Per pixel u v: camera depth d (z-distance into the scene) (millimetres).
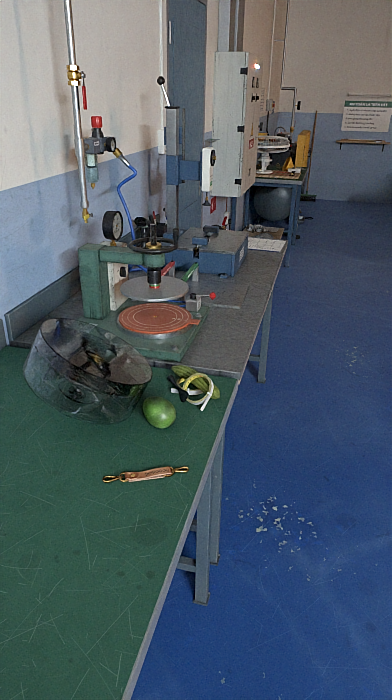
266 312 2827
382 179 7994
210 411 1242
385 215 7322
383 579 1820
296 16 7319
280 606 1718
